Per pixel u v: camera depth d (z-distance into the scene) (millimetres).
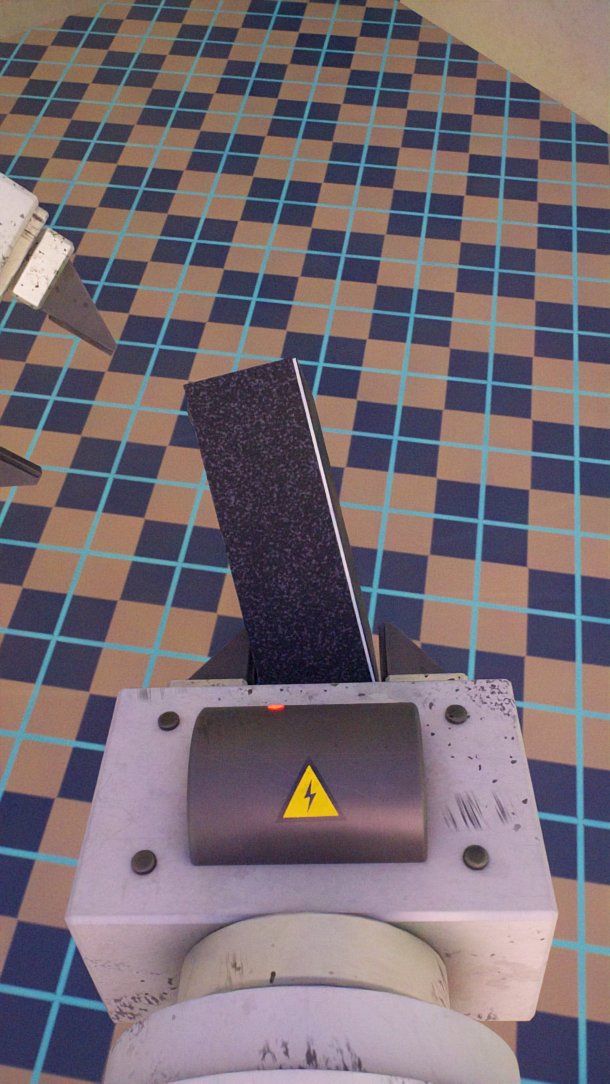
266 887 213
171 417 672
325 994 175
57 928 474
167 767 241
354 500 628
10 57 957
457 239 784
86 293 311
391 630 308
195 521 619
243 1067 167
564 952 465
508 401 678
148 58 954
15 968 463
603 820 503
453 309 735
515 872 212
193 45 967
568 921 474
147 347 713
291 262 769
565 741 529
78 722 538
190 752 221
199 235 790
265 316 732
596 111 1014
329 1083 161
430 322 726
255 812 214
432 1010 179
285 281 755
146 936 213
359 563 599
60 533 614
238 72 937
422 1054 171
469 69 936
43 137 875
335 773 215
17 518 621
